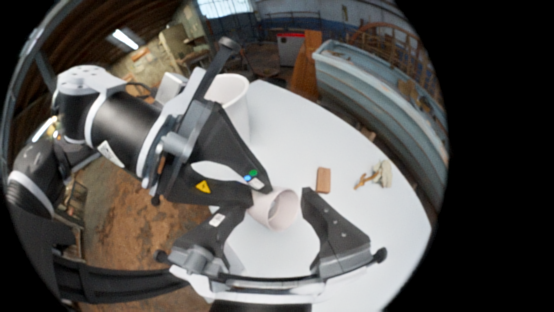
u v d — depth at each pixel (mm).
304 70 989
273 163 472
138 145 68
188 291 650
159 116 79
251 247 316
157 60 4697
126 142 66
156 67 4890
